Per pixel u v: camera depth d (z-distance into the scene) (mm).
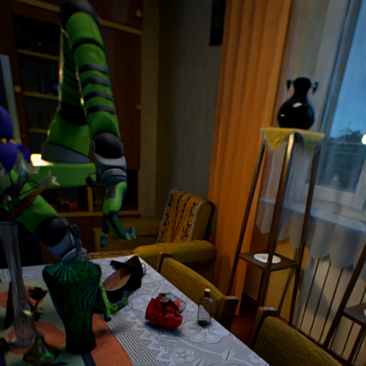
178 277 1238
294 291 1998
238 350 806
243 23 1892
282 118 1555
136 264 1061
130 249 2695
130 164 2777
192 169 2940
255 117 1964
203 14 2436
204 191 2850
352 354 1727
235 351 803
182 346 799
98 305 790
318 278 1898
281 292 2305
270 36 1779
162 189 3480
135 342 791
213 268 2453
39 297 626
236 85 2034
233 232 2373
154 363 730
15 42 2060
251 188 1774
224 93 2131
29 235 1445
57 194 2709
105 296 762
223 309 999
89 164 1292
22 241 1428
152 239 2802
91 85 815
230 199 2279
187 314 939
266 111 1866
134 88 2541
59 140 1204
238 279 2367
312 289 1950
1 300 898
